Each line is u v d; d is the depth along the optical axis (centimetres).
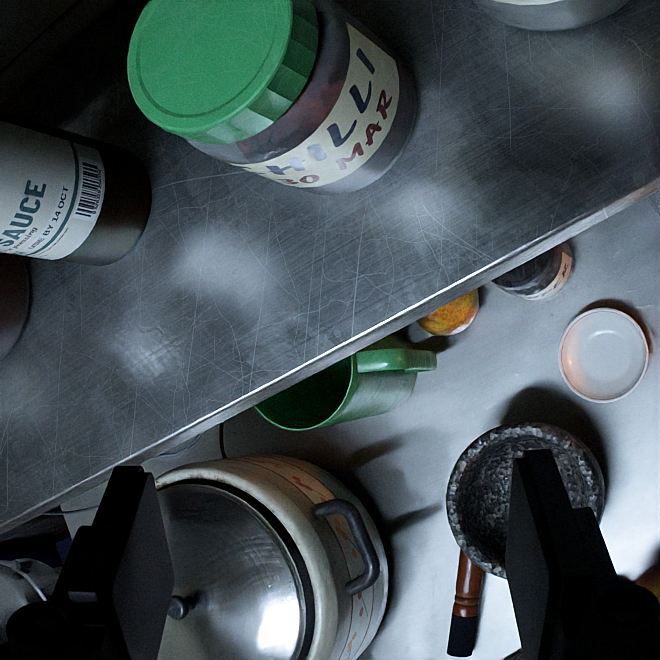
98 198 39.4
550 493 14.3
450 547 94.8
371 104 32.4
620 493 86.0
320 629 81.5
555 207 33.6
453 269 35.6
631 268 86.9
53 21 45.2
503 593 91.4
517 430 81.5
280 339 39.3
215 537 84.5
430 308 37.3
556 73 33.7
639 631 11.3
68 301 45.9
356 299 37.6
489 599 92.1
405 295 36.5
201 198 41.9
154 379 42.7
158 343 42.7
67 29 46.5
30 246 38.0
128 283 43.8
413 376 96.7
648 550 83.9
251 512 84.0
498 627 91.3
